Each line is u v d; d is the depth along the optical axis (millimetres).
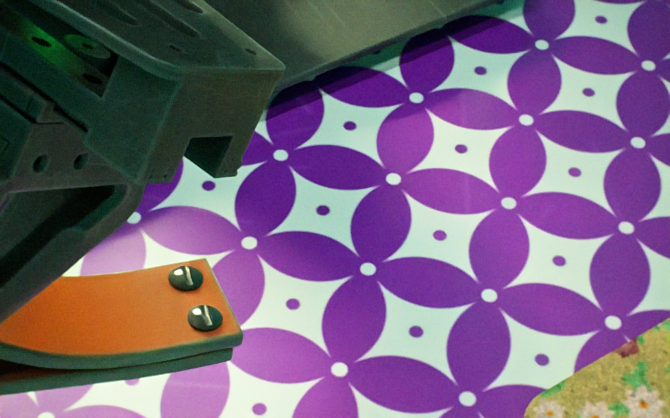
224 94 271
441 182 751
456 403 663
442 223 733
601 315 699
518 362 679
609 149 771
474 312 697
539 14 838
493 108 787
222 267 709
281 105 782
